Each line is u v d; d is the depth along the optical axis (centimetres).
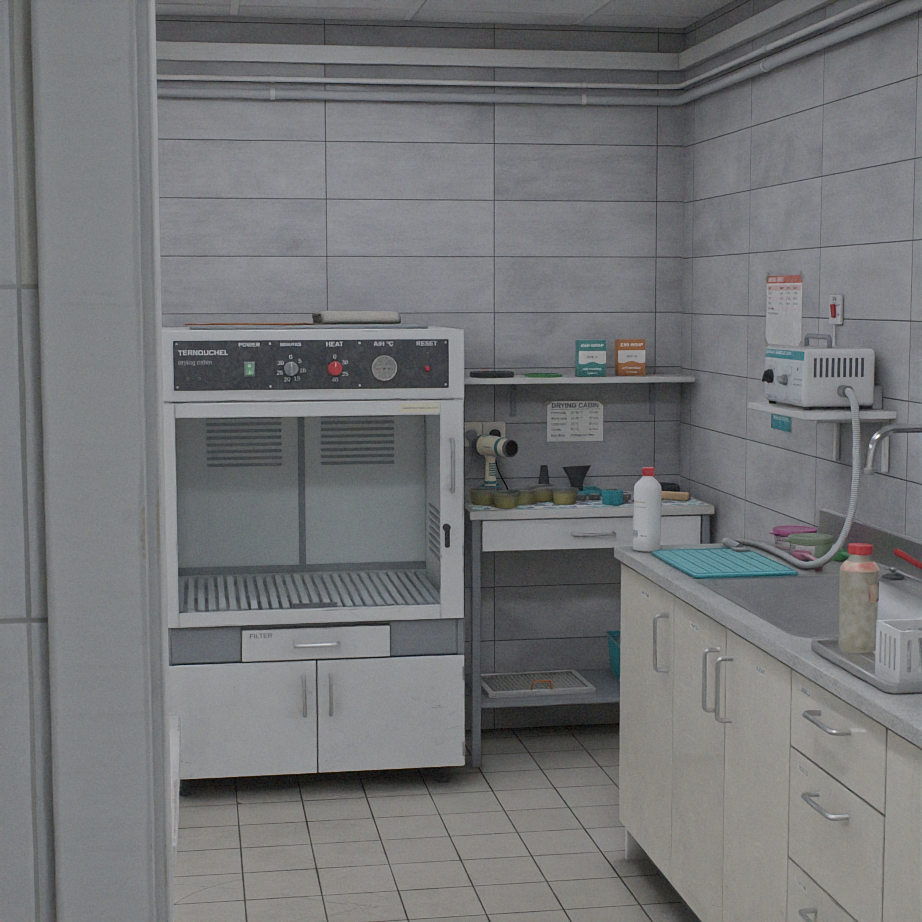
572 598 592.8
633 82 577.2
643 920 411.8
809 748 311.0
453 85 567.0
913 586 384.6
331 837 475.5
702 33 558.9
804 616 397.3
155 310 96.1
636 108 578.3
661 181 582.5
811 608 397.4
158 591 97.8
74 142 93.3
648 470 436.8
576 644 594.9
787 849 324.1
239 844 469.6
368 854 460.9
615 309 584.5
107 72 93.2
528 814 496.2
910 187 398.9
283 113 558.5
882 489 418.5
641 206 582.2
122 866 98.0
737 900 355.0
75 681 96.4
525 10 539.8
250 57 551.7
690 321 578.6
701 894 380.8
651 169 581.5
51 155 93.2
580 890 432.7
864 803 285.6
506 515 537.4
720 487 548.7
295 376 501.7
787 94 480.2
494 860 455.8
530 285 578.6
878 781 279.4
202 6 531.1
